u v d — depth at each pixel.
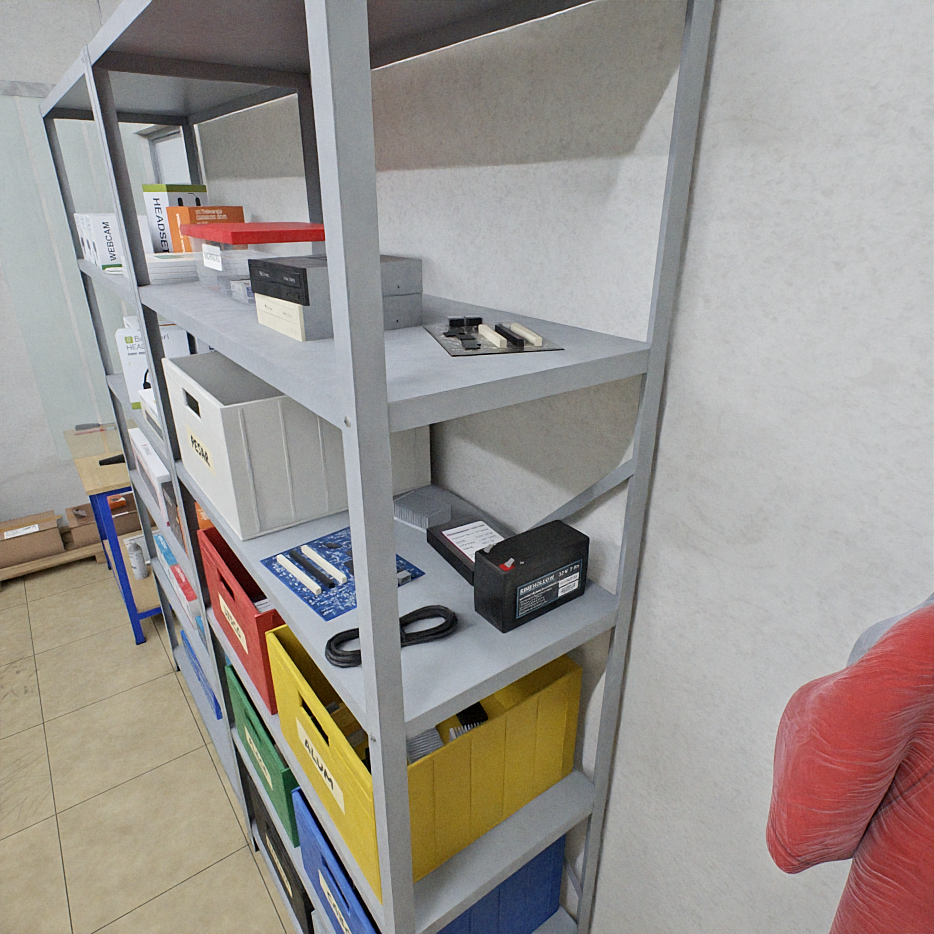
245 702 1.395
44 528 3.093
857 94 0.523
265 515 1.017
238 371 1.279
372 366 0.493
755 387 0.660
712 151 0.636
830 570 0.642
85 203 3.012
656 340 0.697
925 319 0.523
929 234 0.507
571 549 0.821
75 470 3.376
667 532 0.806
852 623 0.637
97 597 2.947
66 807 1.938
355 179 0.435
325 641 0.784
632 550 0.815
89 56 1.004
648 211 0.713
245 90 1.428
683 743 0.875
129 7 0.750
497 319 0.860
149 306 1.110
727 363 0.679
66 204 1.807
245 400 1.308
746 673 0.759
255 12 0.816
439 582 0.904
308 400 0.583
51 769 2.066
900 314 0.537
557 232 0.834
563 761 1.015
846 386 0.586
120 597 2.947
